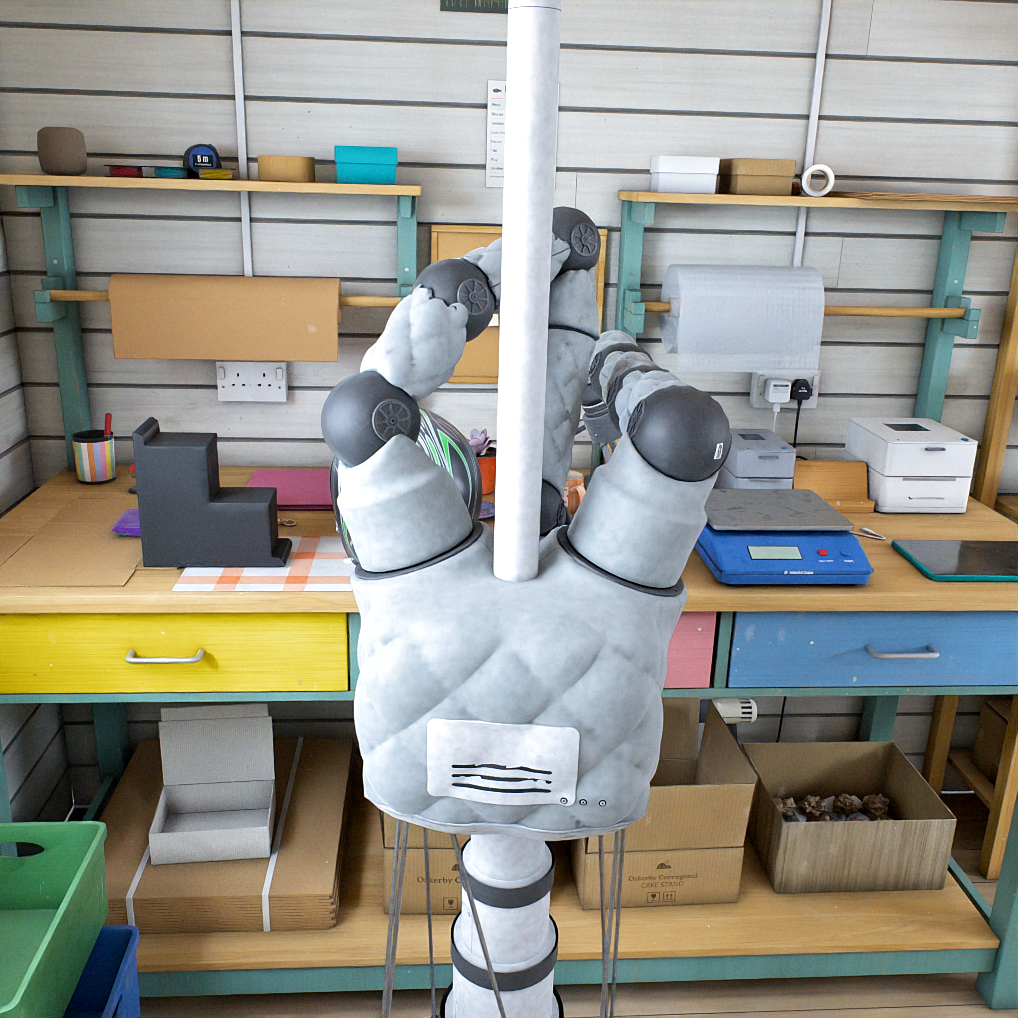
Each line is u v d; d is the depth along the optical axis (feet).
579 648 3.455
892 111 7.022
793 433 7.707
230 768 6.862
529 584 3.736
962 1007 6.514
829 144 7.062
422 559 3.815
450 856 6.308
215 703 8.084
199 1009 6.327
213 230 6.961
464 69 6.750
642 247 6.998
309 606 5.232
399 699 3.519
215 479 5.536
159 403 7.306
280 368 7.147
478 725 3.514
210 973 6.050
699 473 3.716
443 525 3.834
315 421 7.426
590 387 6.116
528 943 4.290
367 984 6.154
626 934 6.327
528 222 3.357
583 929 6.359
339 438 3.763
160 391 7.280
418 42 6.686
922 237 7.322
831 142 7.059
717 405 3.738
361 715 3.657
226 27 6.574
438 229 7.007
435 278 3.929
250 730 6.794
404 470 3.772
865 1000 6.547
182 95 6.696
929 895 6.756
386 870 6.334
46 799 7.687
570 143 6.943
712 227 7.185
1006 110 7.072
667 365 7.475
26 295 7.010
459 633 3.487
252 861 6.479
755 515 5.794
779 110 6.969
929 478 6.717
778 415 7.654
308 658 5.417
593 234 4.255
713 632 5.534
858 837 6.630
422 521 3.790
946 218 7.220
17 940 5.310
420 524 3.789
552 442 4.259
